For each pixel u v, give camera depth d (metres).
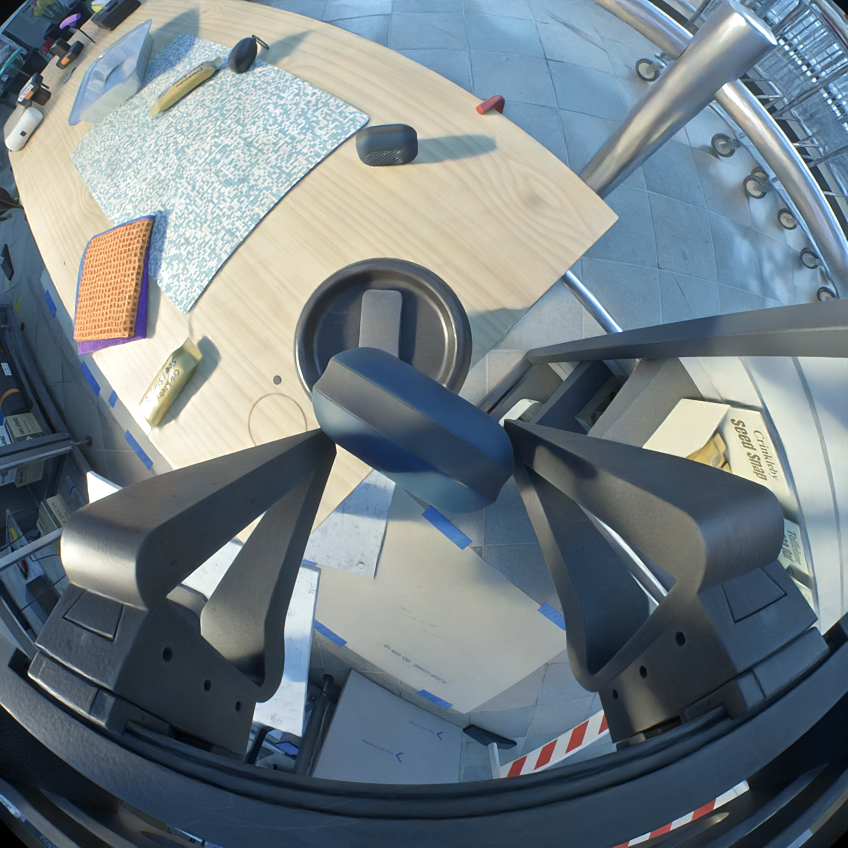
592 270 1.017
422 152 0.283
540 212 0.293
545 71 0.879
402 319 0.148
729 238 0.976
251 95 0.261
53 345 1.032
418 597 1.184
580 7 0.775
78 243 0.284
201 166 0.276
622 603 0.060
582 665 0.057
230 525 0.051
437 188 0.290
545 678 1.268
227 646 0.056
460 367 0.143
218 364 0.315
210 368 0.315
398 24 0.833
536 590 1.187
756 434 0.275
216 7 0.216
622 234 0.994
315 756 0.831
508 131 0.278
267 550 0.071
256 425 0.324
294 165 0.281
